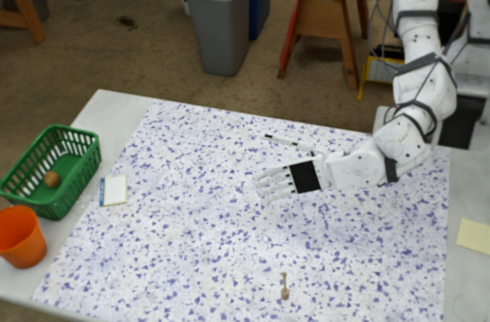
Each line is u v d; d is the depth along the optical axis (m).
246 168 1.423
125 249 1.268
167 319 1.136
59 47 3.183
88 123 1.595
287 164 1.123
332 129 1.504
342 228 1.268
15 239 1.289
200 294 1.172
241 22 2.719
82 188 1.399
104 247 1.276
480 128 1.962
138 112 1.614
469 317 1.095
